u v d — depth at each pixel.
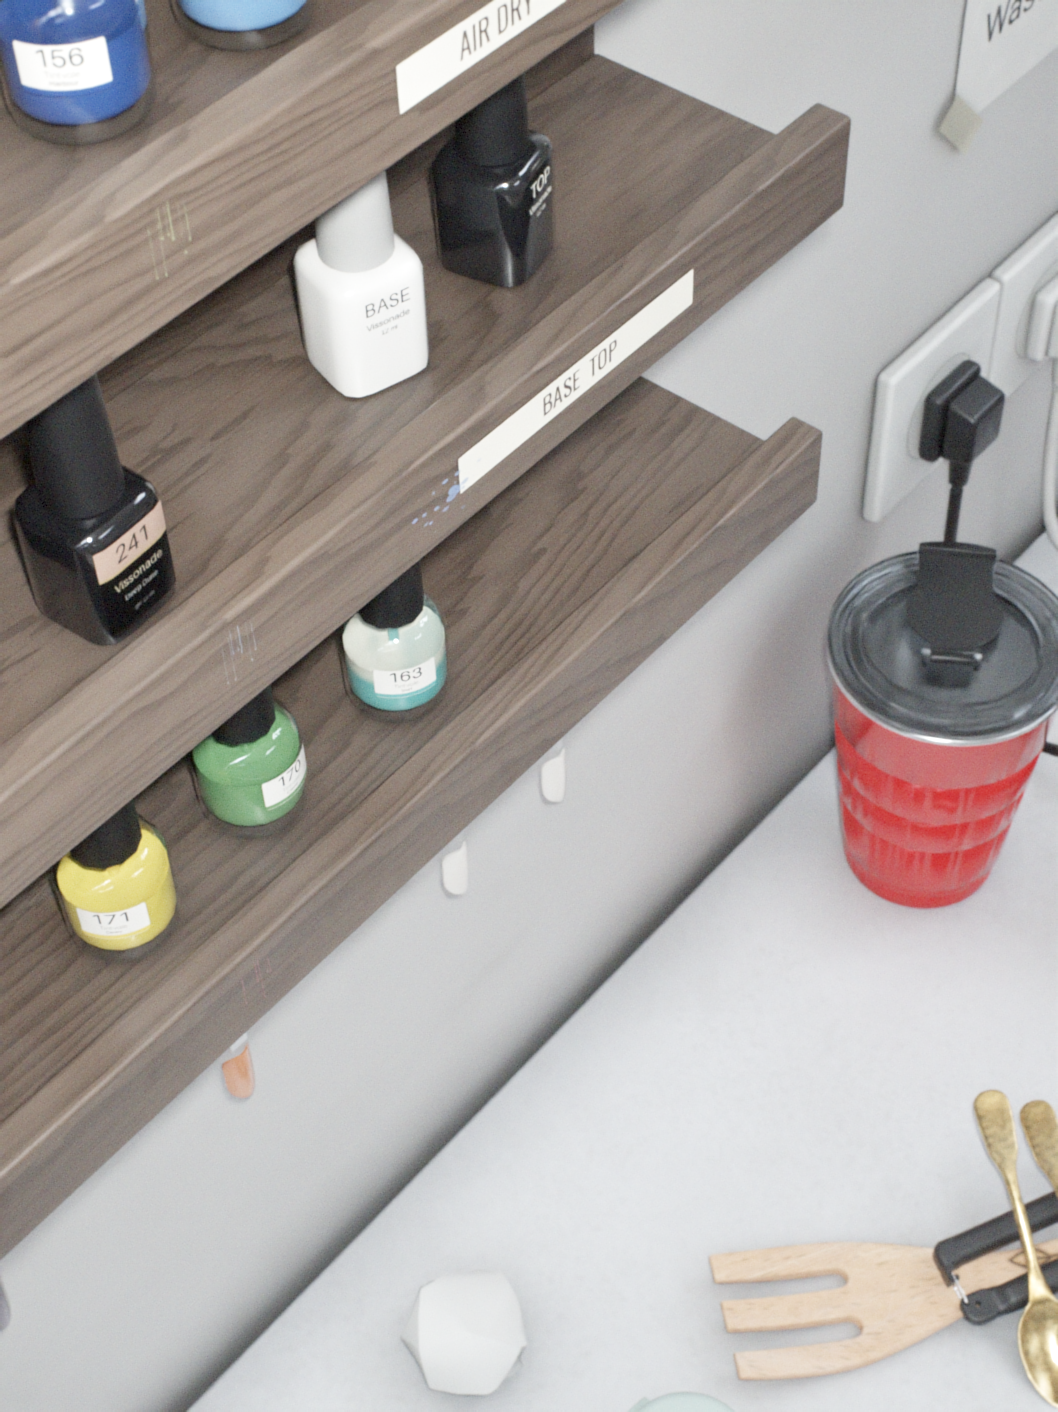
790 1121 0.991
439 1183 0.975
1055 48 0.953
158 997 0.576
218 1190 0.860
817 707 1.105
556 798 0.864
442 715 0.656
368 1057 0.905
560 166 0.637
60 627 0.527
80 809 0.497
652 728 0.966
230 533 0.546
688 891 1.089
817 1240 0.954
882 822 1.015
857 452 0.995
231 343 0.591
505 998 0.982
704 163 0.636
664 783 1.004
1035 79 0.953
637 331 0.586
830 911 1.062
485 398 0.551
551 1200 0.969
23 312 0.411
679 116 0.650
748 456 0.699
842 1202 0.965
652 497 0.711
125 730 0.496
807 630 1.048
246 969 0.587
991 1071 1.004
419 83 0.468
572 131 0.647
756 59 0.770
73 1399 0.849
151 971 0.601
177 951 0.604
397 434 0.543
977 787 0.979
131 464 0.562
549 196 0.597
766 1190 0.969
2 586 0.536
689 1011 1.028
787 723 1.085
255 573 0.515
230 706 0.524
